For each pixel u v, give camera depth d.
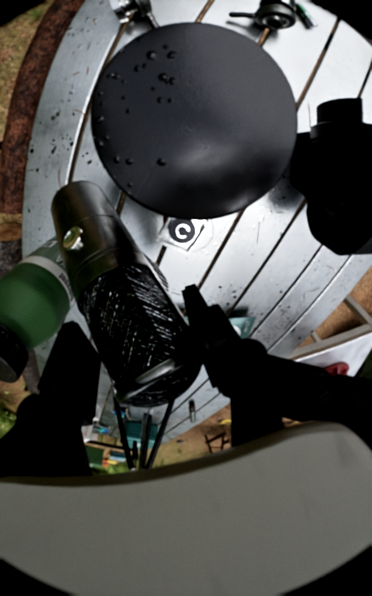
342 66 0.104
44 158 0.188
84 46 0.111
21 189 0.696
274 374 0.051
